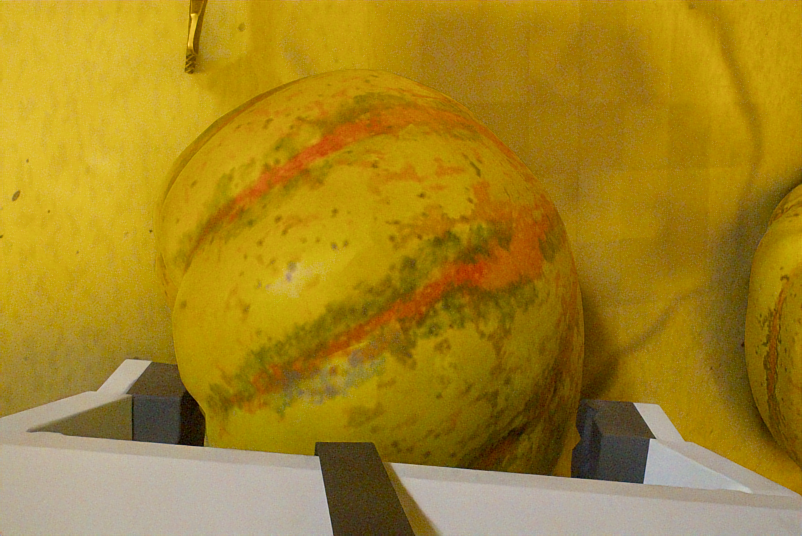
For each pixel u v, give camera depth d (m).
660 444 0.130
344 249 0.117
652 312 0.243
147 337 0.194
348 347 0.118
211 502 0.086
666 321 0.244
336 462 0.092
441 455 0.124
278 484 0.090
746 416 0.260
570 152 0.226
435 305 0.121
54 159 0.182
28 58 0.178
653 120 0.234
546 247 0.141
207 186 0.130
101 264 0.188
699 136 0.241
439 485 0.093
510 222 0.132
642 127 0.233
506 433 0.132
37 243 0.183
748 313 0.226
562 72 0.223
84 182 0.185
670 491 0.098
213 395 0.124
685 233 0.243
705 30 0.237
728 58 0.241
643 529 0.088
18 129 0.179
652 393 0.247
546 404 0.139
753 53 0.244
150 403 0.131
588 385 0.238
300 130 0.131
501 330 0.126
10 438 0.095
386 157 0.126
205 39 0.190
